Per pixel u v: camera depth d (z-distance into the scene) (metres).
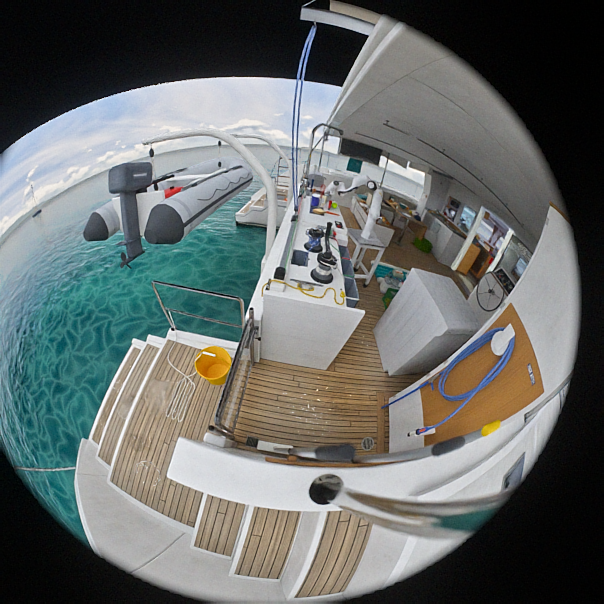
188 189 1.539
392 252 3.347
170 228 1.309
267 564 0.241
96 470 0.647
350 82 0.560
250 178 2.694
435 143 0.992
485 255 3.001
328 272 1.146
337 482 0.380
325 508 0.320
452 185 3.021
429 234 3.835
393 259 3.143
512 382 0.269
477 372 0.524
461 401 0.567
